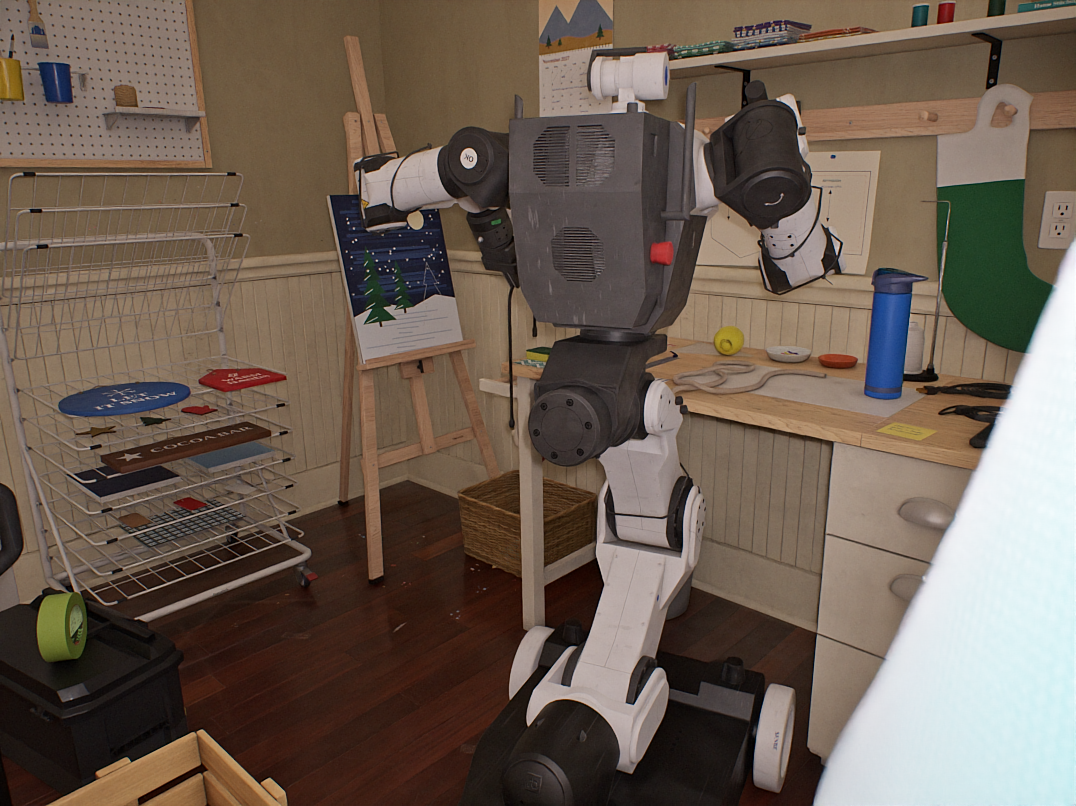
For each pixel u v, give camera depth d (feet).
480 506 8.175
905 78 5.689
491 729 4.983
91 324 7.676
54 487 6.975
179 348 8.337
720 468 7.442
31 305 7.278
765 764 4.925
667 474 4.794
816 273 4.205
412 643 6.939
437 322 8.565
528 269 3.806
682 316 7.384
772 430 6.990
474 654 6.762
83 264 7.060
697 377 5.867
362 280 7.910
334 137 9.238
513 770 3.903
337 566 8.373
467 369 9.634
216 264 8.030
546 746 3.923
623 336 4.036
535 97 8.043
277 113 8.684
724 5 6.493
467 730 5.818
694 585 7.826
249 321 8.856
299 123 8.892
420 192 4.466
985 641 0.360
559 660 4.746
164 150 7.818
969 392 5.241
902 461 4.433
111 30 7.304
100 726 5.041
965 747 0.369
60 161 7.166
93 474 7.115
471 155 4.073
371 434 7.992
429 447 8.507
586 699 4.357
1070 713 0.305
